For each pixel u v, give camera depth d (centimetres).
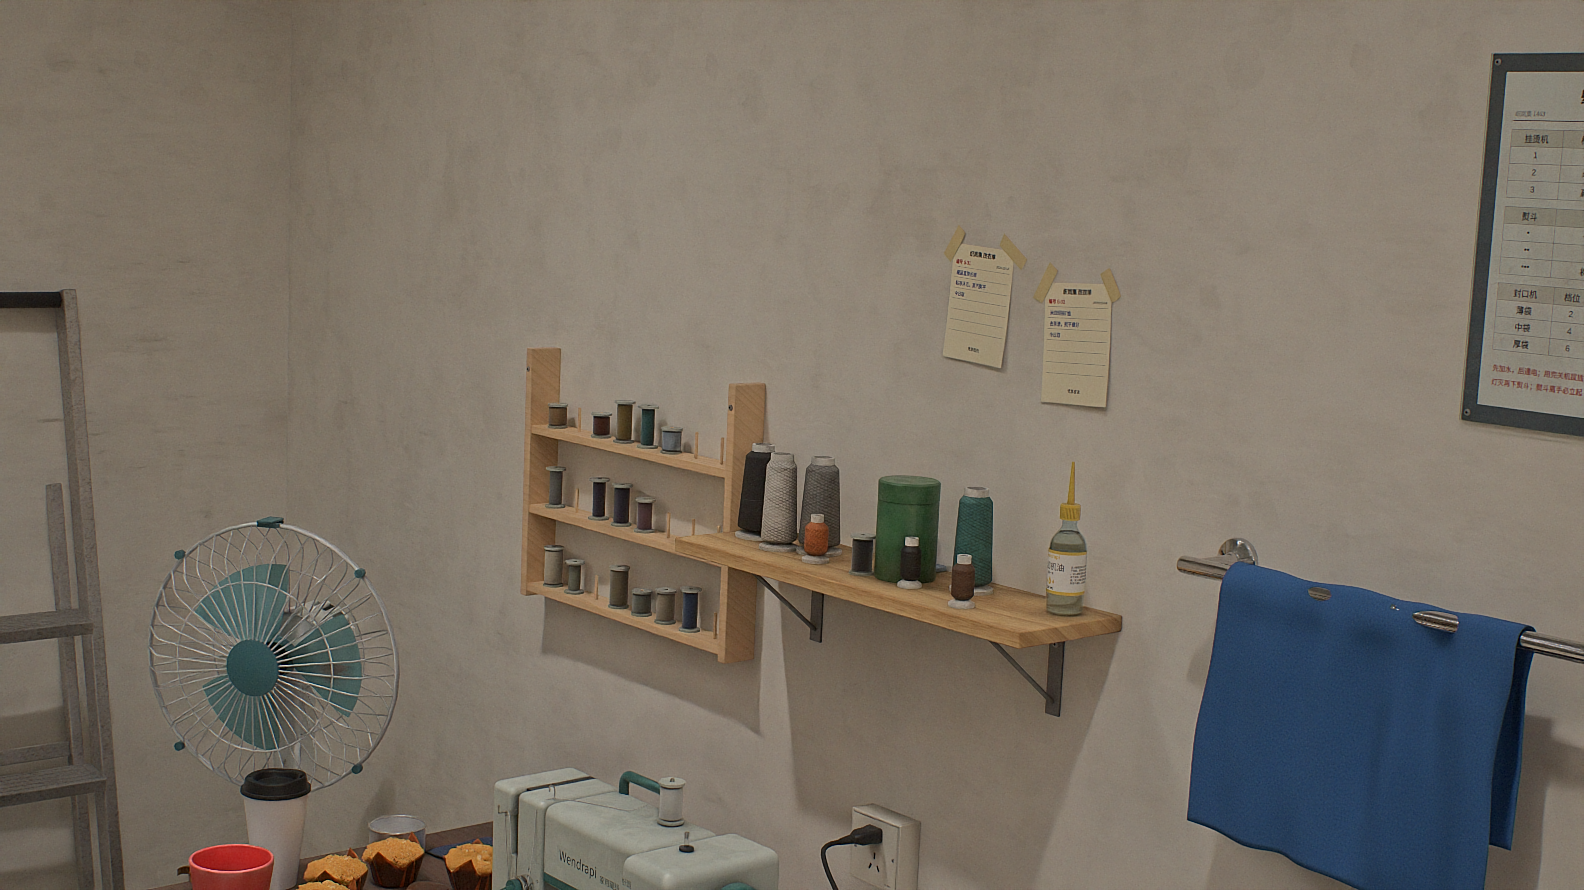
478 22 310.0
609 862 218.3
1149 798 218.1
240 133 352.4
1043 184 224.7
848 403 251.1
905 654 245.9
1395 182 191.2
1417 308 190.2
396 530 337.6
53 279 335.0
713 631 269.6
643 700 287.3
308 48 351.5
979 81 231.2
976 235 232.9
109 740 331.9
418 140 325.3
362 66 337.6
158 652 355.5
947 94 235.2
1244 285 205.0
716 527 272.4
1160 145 212.1
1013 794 233.4
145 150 342.0
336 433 351.5
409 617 336.0
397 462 336.1
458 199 317.1
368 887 283.4
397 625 339.2
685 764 280.7
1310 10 197.2
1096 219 219.2
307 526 361.6
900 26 240.4
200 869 260.4
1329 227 197.0
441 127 319.8
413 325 329.7
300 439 361.8
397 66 329.0
